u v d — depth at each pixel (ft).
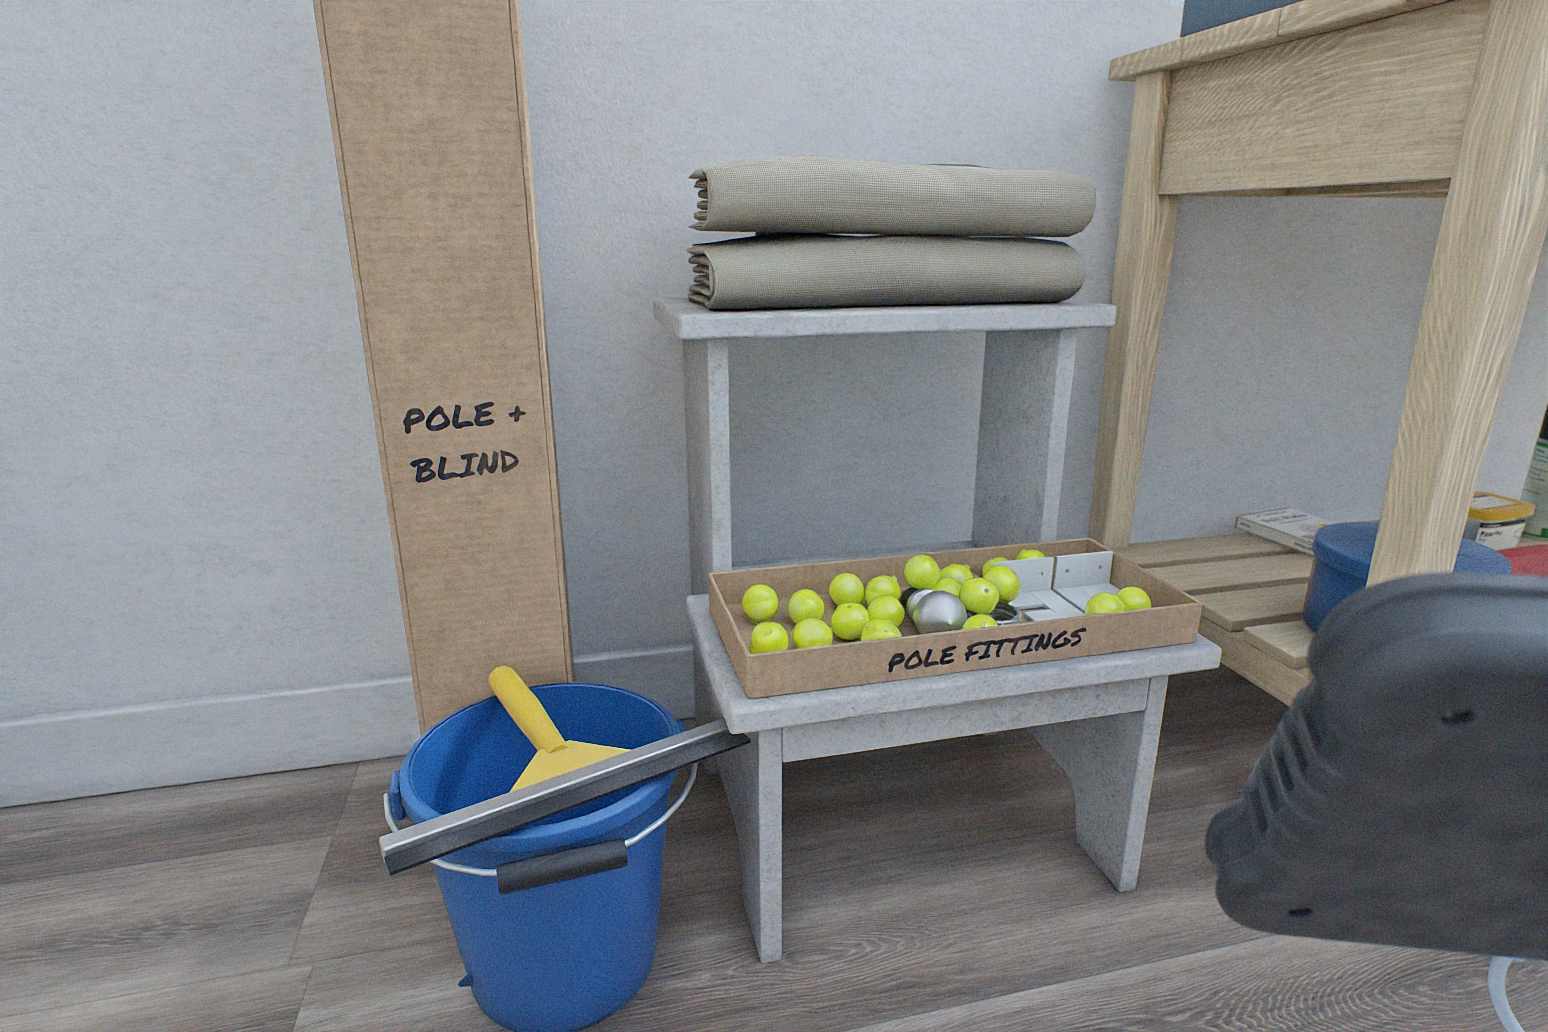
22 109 2.449
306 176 2.663
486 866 1.896
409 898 2.562
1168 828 2.860
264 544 2.953
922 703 2.106
